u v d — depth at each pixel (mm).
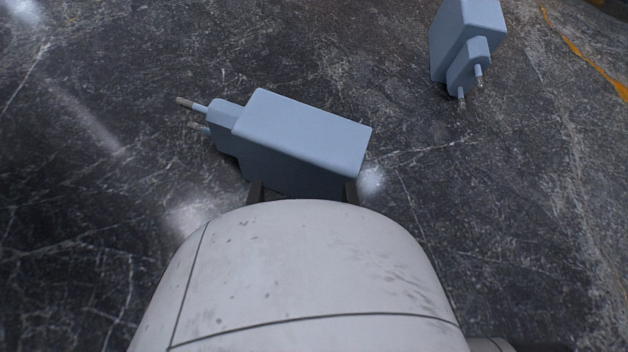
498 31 170
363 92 197
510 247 158
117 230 136
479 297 143
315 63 204
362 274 57
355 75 203
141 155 155
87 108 164
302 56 205
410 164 174
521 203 172
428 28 239
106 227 136
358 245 63
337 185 123
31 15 191
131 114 166
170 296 58
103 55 183
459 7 182
